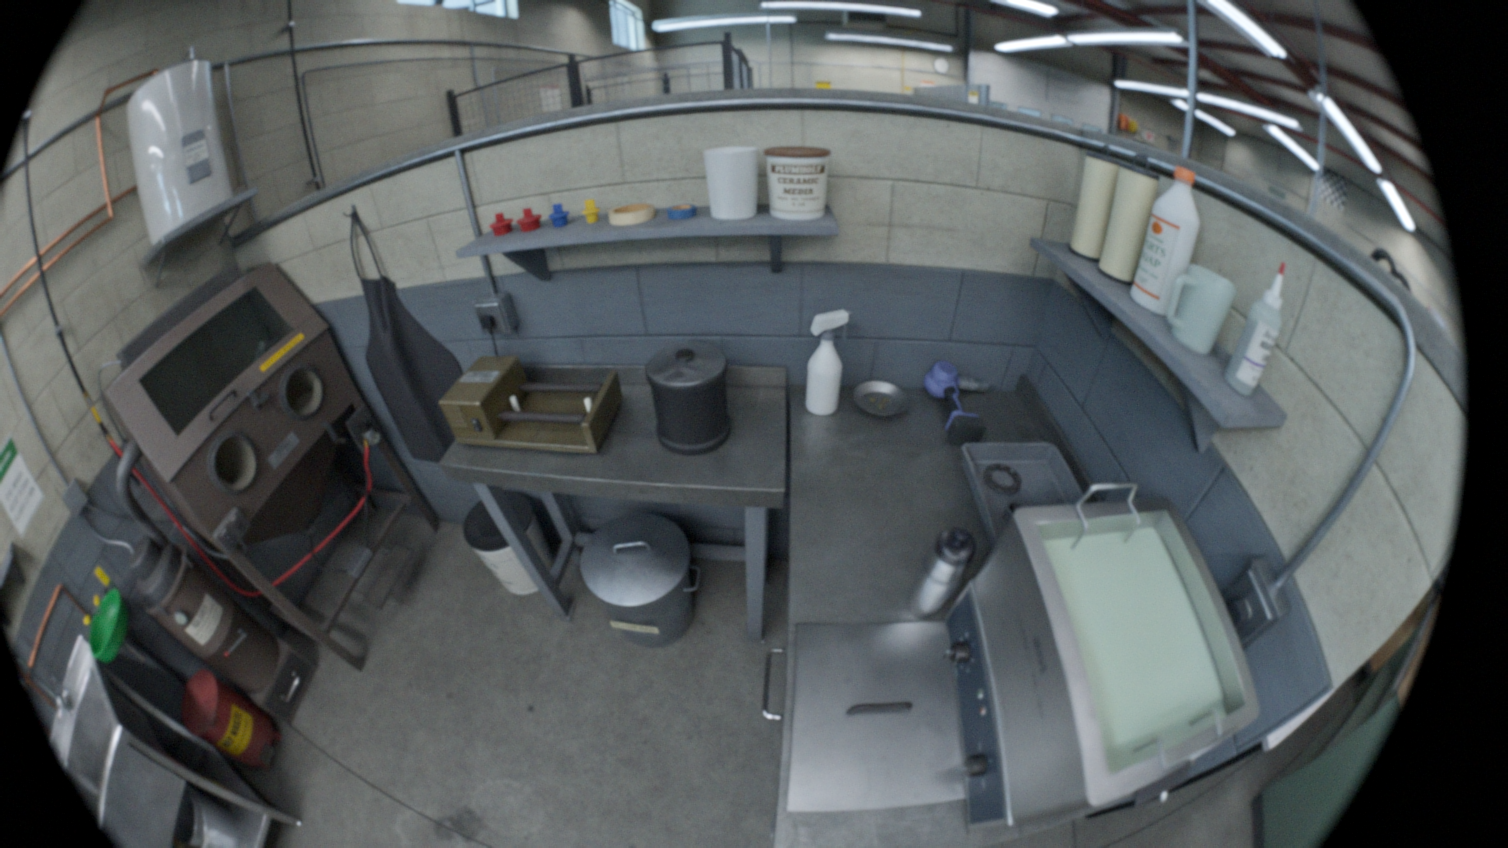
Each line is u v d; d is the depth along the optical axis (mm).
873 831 392
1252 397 304
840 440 1022
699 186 943
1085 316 809
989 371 1123
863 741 497
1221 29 1859
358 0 1317
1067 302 881
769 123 841
